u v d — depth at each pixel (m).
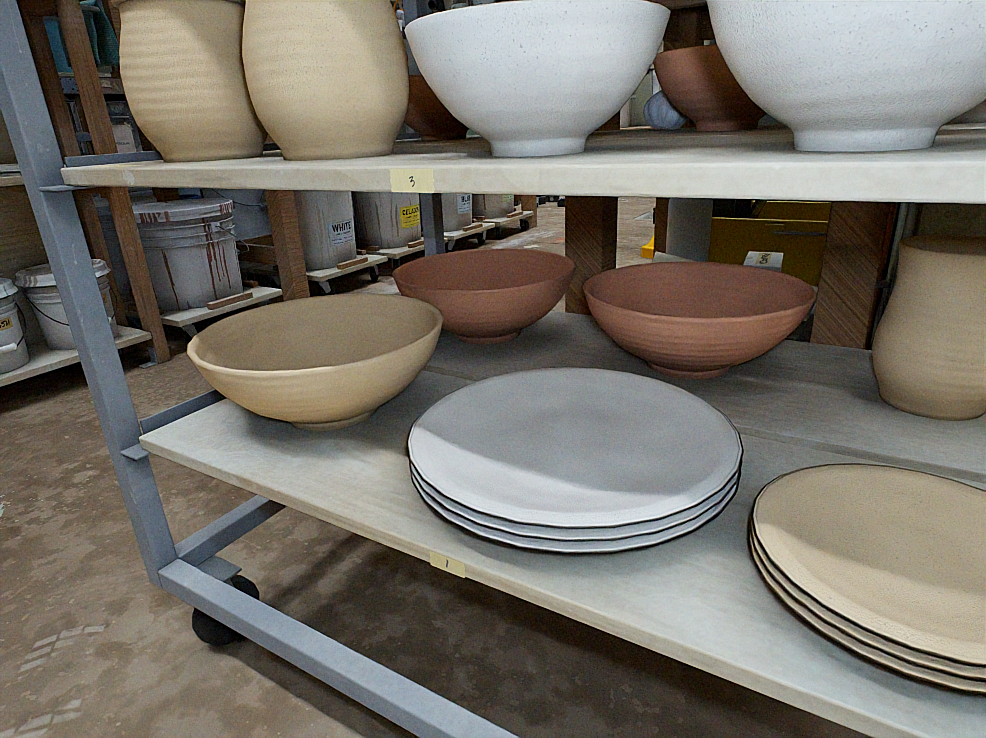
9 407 1.427
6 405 1.439
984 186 0.206
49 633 0.765
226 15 0.479
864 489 0.409
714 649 0.333
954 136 0.332
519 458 0.477
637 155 0.312
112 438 0.603
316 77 0.393
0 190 1.468
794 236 1.353
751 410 0.592
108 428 0.600
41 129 0.508
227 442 0.582
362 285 2.357
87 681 0.694
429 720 0.478
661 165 0.258
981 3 0.210
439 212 0.980
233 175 0.399
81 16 1.373
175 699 0.667
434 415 0.517
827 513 0.393
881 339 0.575
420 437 0.479
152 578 0.671
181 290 1.773
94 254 1.637
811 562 0.345
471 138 0.752
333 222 2.182
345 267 2.211
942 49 0.222
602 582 0.384
